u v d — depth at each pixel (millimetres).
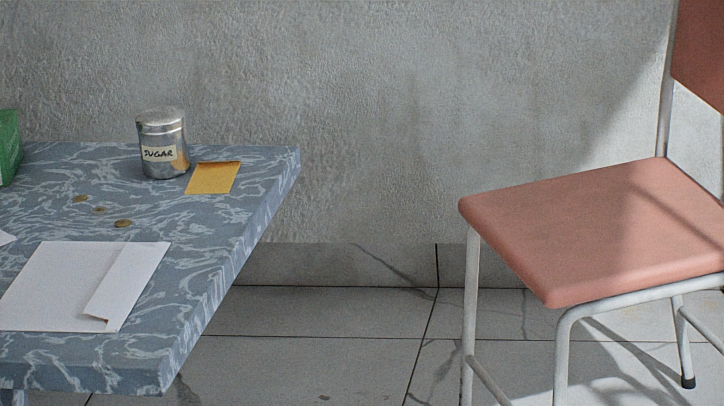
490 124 4103
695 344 3974
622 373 3896
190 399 3931
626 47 3989
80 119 4252
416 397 3875
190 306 2619
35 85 4238
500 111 4088
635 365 3919
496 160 4133
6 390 2925
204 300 2641
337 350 4063
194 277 2692
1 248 2816
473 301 3597
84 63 4199
